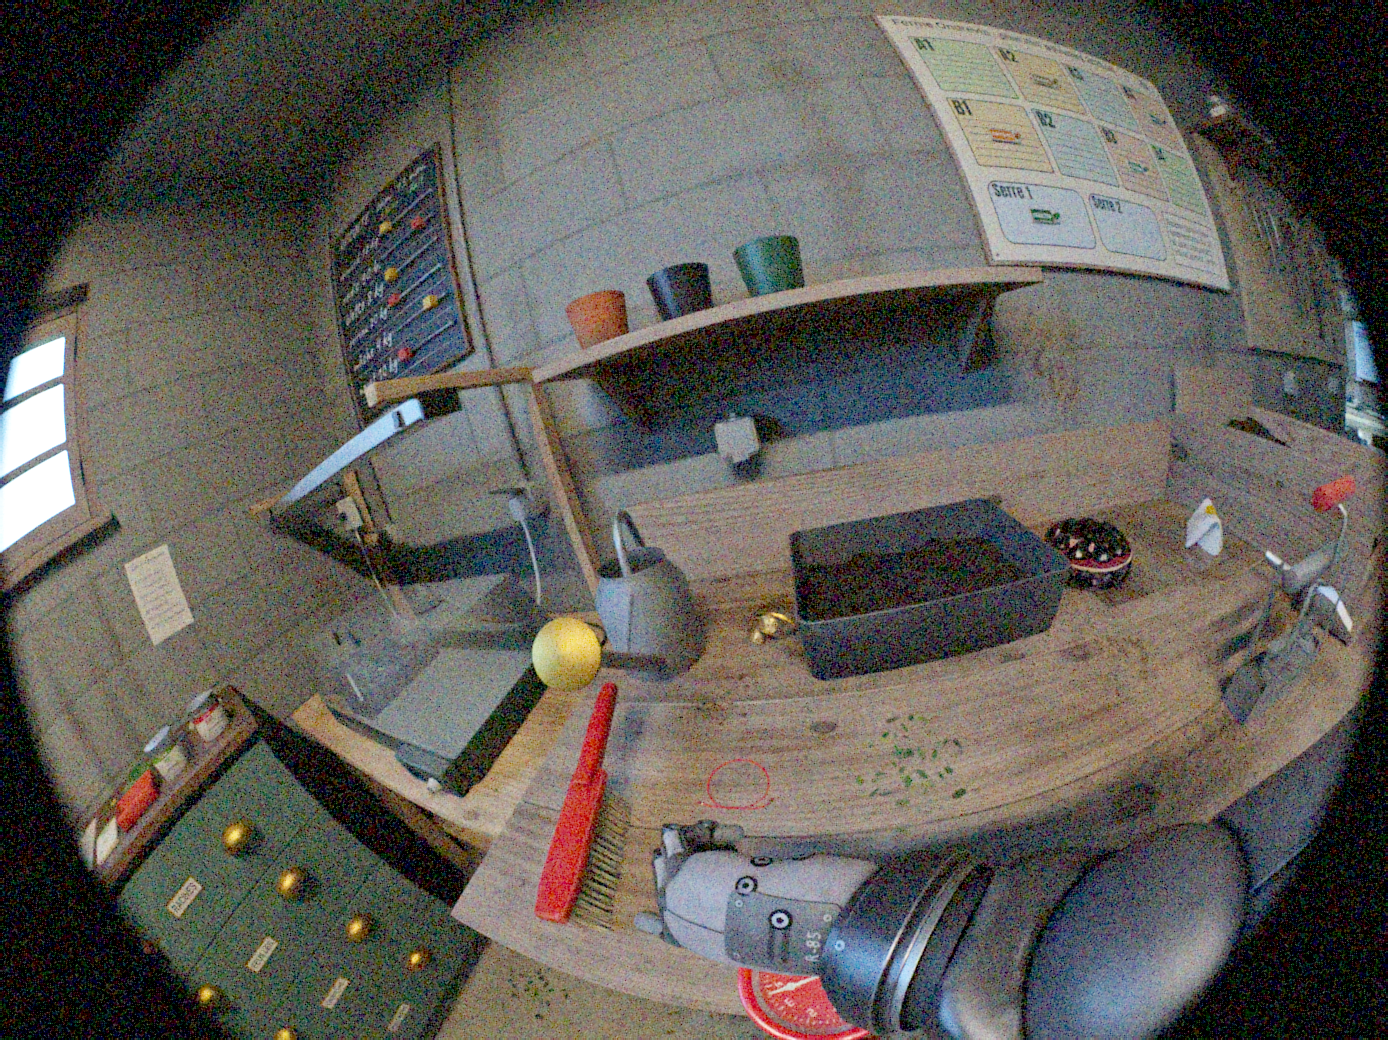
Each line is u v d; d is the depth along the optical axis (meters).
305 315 0.769
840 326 0.583
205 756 0.222
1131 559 0.353
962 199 0.431
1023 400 0.539
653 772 0.374
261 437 0.667
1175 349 0.361
